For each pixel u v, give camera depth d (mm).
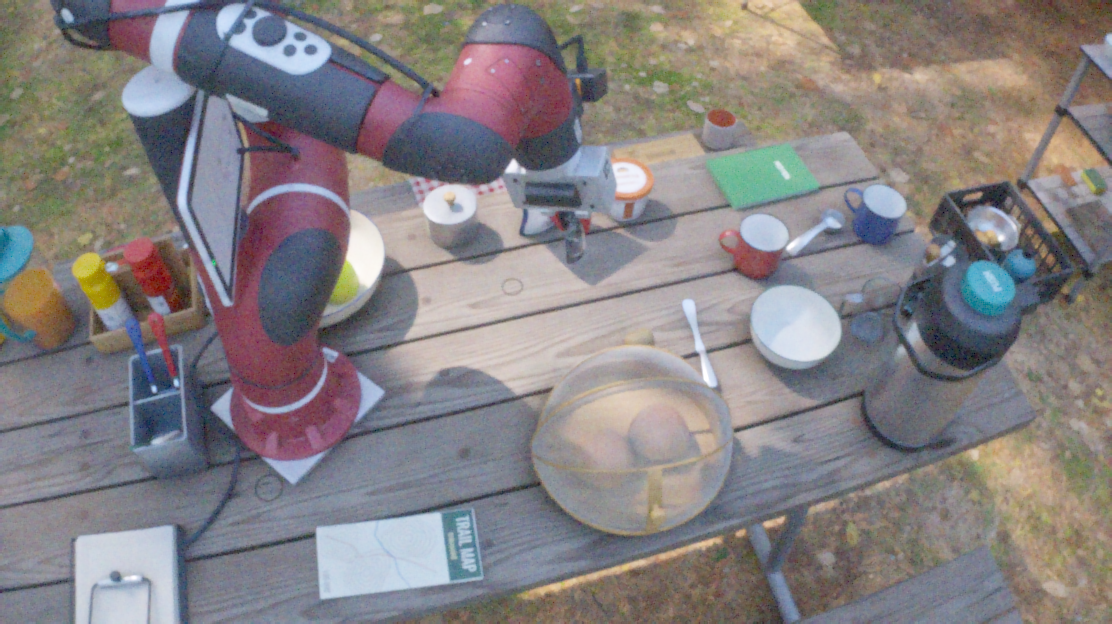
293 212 922
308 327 962
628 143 2038
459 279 1370
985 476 1969
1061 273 2179
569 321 1323
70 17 633
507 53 721
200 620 1007
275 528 1097
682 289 1367
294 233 913
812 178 1522
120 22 630
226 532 1088
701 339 1307
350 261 1385
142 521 1089
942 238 1260
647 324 1323
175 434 1074
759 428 1211
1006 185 2420
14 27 3219
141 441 1023
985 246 2326
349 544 1083
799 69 2973
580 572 1087
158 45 641
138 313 1306
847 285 1381
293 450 1145
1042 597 1754
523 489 1148
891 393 1129
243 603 1027
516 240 1424
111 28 635
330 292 962
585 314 1332
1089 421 2063
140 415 1111
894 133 2773
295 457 1139
